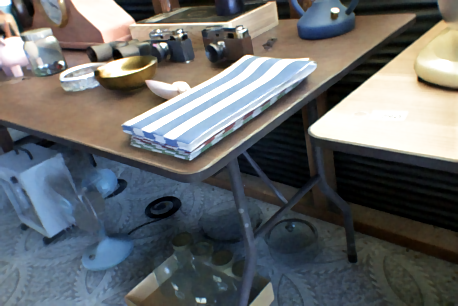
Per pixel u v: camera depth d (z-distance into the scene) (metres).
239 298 0.963
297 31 1.077
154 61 0.972
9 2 1.704
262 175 1.056
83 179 1.541
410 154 0.511
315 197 1.555
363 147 0.548
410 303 1.219
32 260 1.731
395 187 1.429
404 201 1.434
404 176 1.391
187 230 1.691
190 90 0.770
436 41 0.728
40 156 1.755
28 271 1.676
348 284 1.310
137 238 1.712
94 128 0.786
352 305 1.244
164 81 0.964
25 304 1.521
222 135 0.643
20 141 2.493
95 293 1.492
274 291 1.338
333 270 1.368
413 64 0.755
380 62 1.263
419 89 0.661
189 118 0.654
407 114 0.598
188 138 0.595
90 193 1.486
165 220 1.781
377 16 1.084
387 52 1.237
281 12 1.402
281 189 1.734
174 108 0.704
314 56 0.909
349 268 1.364
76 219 1.592
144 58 0.998
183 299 1.378
